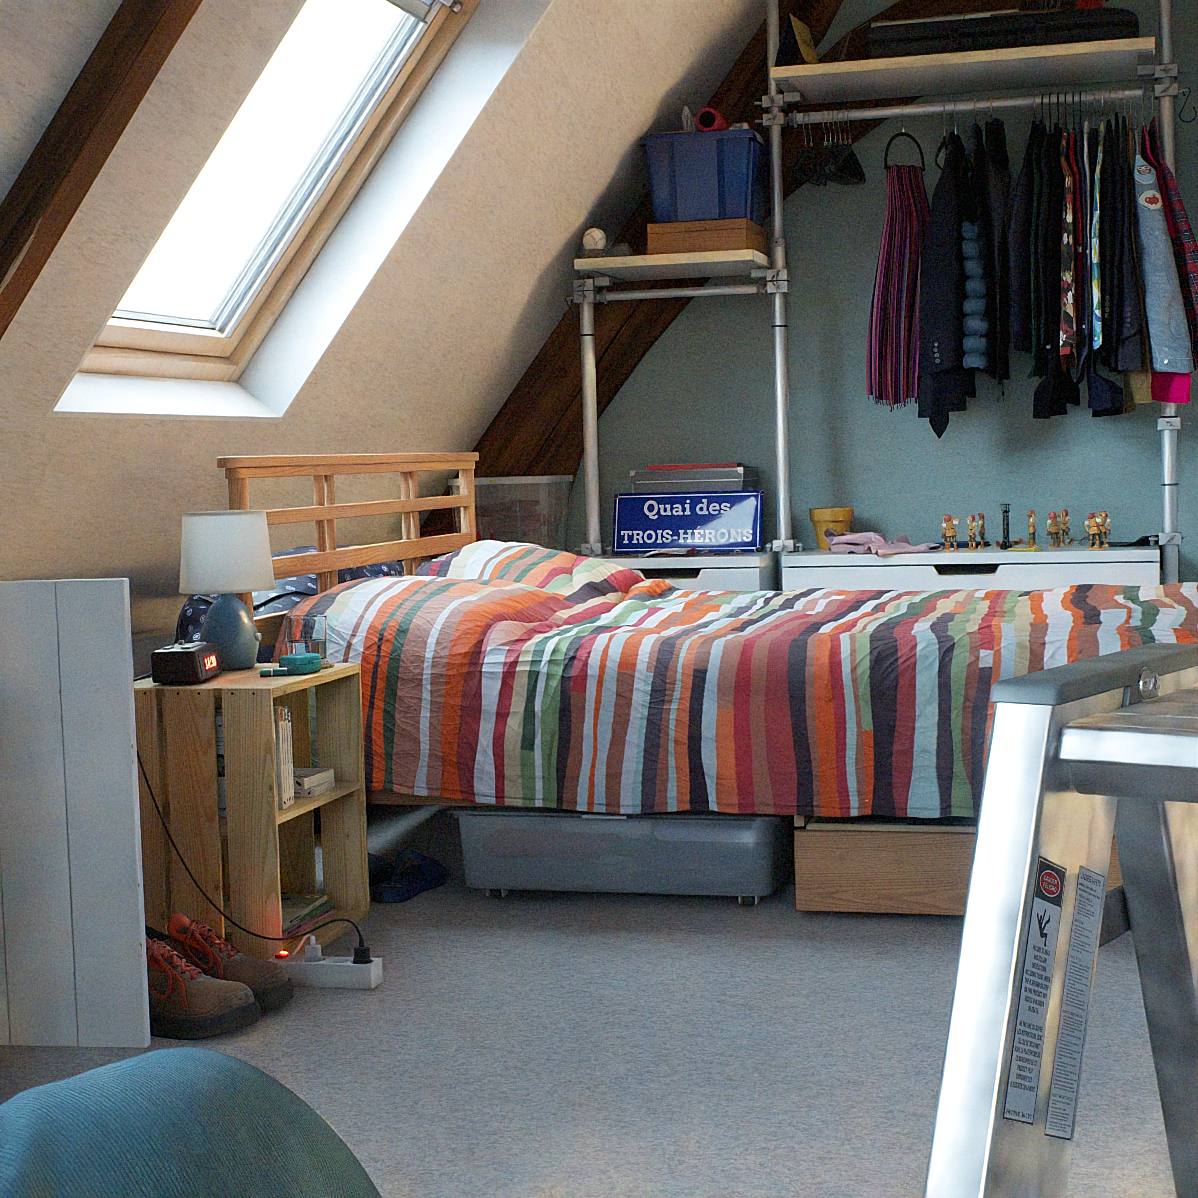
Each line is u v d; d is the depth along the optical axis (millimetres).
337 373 5317
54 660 2885
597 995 3318
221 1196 1144
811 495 6623
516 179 5513
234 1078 1234
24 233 3435
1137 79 6258
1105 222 5832
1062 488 6413
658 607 4545
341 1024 3191
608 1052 2998
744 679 3756
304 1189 1202
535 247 6033
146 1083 1177
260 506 5477
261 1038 3126
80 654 2878
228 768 3520
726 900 3995
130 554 4924
